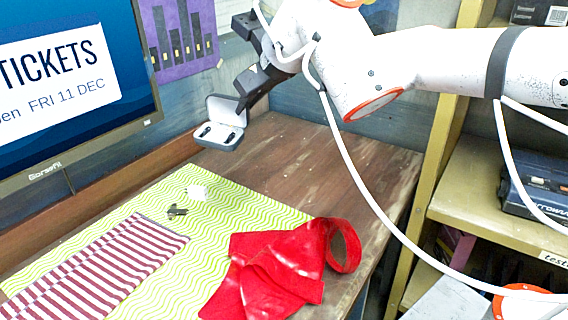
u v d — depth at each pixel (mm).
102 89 632
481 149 920
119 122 682
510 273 993
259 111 1360
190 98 1064
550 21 678
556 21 673
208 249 774
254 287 633
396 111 1101
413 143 1120
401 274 859
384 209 882
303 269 696
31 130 549
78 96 598
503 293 265
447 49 369
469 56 348
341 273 714
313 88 1244
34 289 681
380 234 807
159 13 880
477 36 349
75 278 704
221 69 1142
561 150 881
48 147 579
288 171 1035
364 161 1075
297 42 424
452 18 885
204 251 769
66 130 597
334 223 743
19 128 533
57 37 541
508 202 686
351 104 370
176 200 923
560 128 285
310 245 692
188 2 946
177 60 974
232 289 676
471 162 868
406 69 394
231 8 1097
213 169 1049
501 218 691
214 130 656
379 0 965
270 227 831
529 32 313
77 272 717
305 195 936
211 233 816
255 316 592
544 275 983
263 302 615
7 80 500
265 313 600
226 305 649
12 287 686
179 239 791
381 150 1129
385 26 991
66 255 760
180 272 720
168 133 1030
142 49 678
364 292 924
